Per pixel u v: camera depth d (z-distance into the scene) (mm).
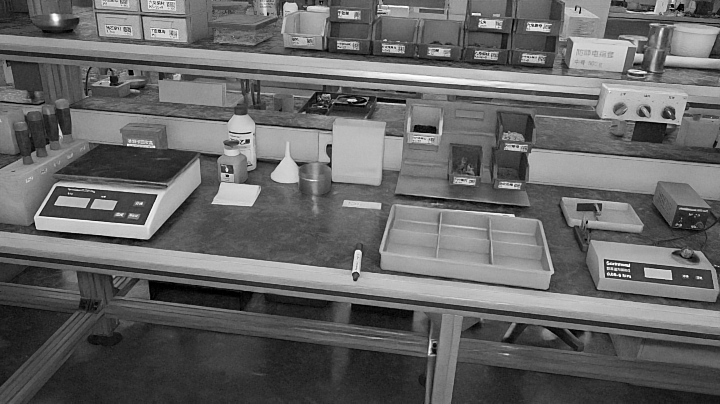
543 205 1510
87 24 1649
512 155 1548
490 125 1536
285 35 1424
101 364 2064
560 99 1338
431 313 1170
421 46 1390
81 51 1447
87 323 1996
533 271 1125
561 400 2006
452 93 1366
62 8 1694
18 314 2301
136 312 2068
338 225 1354
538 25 1337
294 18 1494
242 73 1414
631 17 6055
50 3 1656
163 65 1432
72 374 2012
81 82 1819
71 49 1449
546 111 3520
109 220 1229
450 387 1236
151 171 1335
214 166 1650
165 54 1423
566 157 1600
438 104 1532
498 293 1131
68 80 1754
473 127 1544
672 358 2028
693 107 1305
